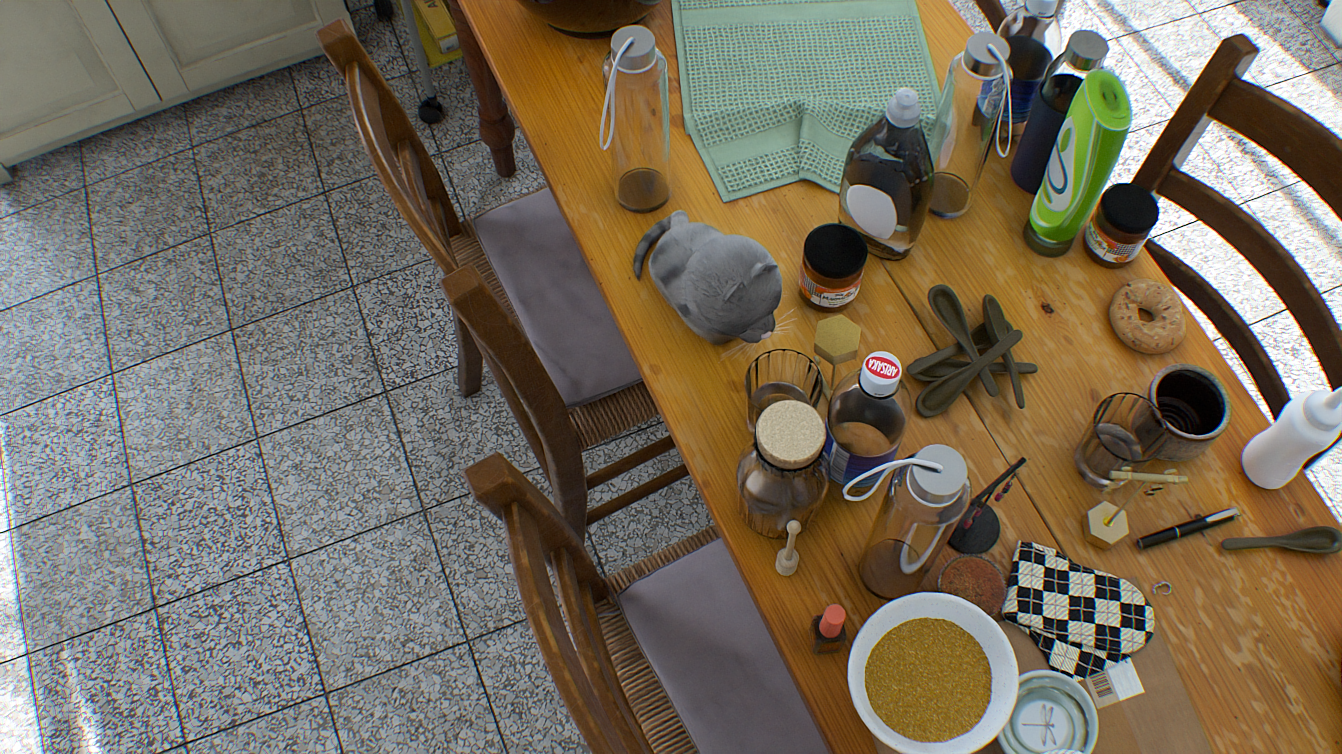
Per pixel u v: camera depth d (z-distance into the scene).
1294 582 1.044
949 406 1.145
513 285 1.551
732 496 1.103
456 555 1.894
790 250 1.239
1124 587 1.040
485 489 0.983
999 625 1.031
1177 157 1.365
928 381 1.145
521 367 1.238
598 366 1.485
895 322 1.193
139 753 1.733
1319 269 2.140
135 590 1.867
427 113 2.309
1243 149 2.288
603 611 1.375
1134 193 1.173
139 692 1.782
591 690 0.967
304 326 2.115
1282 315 2.090
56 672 1.797
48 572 1.883
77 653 1.813
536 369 1.258
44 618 1.842
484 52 1.405
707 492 1.106
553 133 1.324
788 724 1.252
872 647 0.993
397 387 2.051
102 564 1.890
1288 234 2.181
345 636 1.828
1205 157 2.278
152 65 2.198
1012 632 1.028
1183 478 0.957
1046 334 1.183
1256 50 1.226
